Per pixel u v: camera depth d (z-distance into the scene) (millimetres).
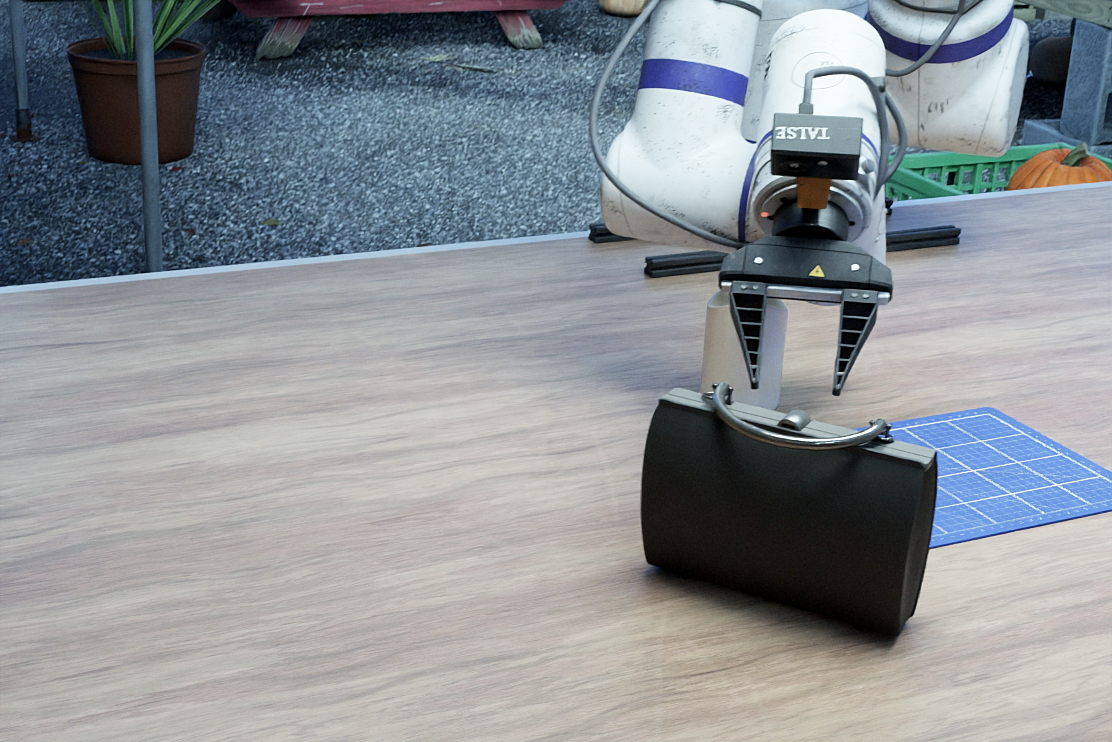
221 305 1791
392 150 6053
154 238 4176
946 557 1319
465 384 1612
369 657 1141
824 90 1356
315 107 6639
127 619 1173
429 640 1165
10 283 4506
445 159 5968
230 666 1122
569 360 1685
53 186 5405
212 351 1663
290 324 1746
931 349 1764
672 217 1497
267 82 7052
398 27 8415
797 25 1413
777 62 1405
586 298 1868
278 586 1227
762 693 1121
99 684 1094
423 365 1654
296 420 1512
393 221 5212
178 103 5669
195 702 1080
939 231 2113
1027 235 2187
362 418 1524
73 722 1052
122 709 1068
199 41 7815
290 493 1372
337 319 1767
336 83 7079
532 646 1164
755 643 1182
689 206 1498
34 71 7044
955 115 1899
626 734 1068
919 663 1166
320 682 1109
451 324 1768
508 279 1918
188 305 1786
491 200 5489
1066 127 5866
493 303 1838
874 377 1680
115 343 1672
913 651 1181
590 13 9049
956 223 2226
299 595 1216
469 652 1153
